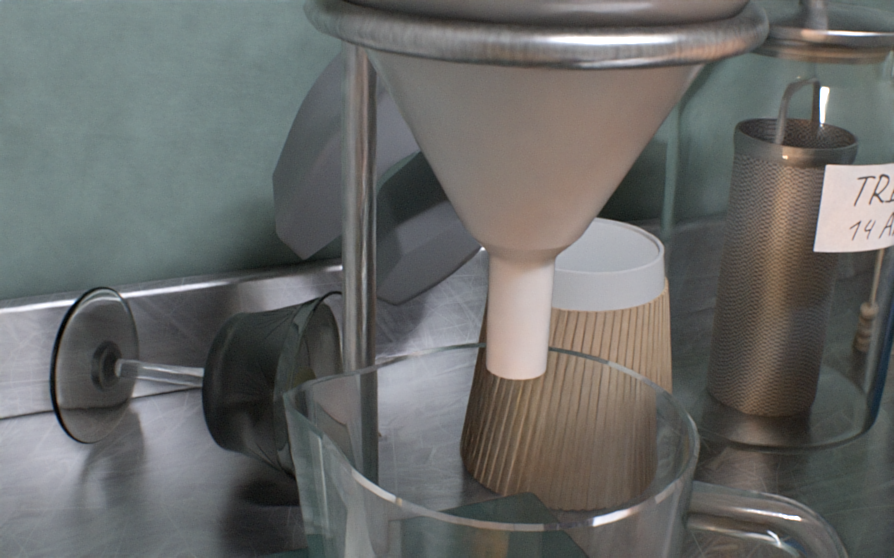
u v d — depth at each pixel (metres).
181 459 0.528
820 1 0.511
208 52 0.551
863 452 0.548
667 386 0.503
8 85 0.519
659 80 0.223
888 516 0.495
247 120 0.571
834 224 0.492
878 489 0.516
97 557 0.455
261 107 0.571
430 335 0.639
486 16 0.205
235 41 0.554
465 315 0.643
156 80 0.546
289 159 0.471
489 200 0.244
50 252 0.554
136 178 0.559
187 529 0.476
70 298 0.551
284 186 0.462
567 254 0.488
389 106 0.419
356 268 0.381
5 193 0.535
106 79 0.536
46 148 0.536
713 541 0.477
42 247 0.552
